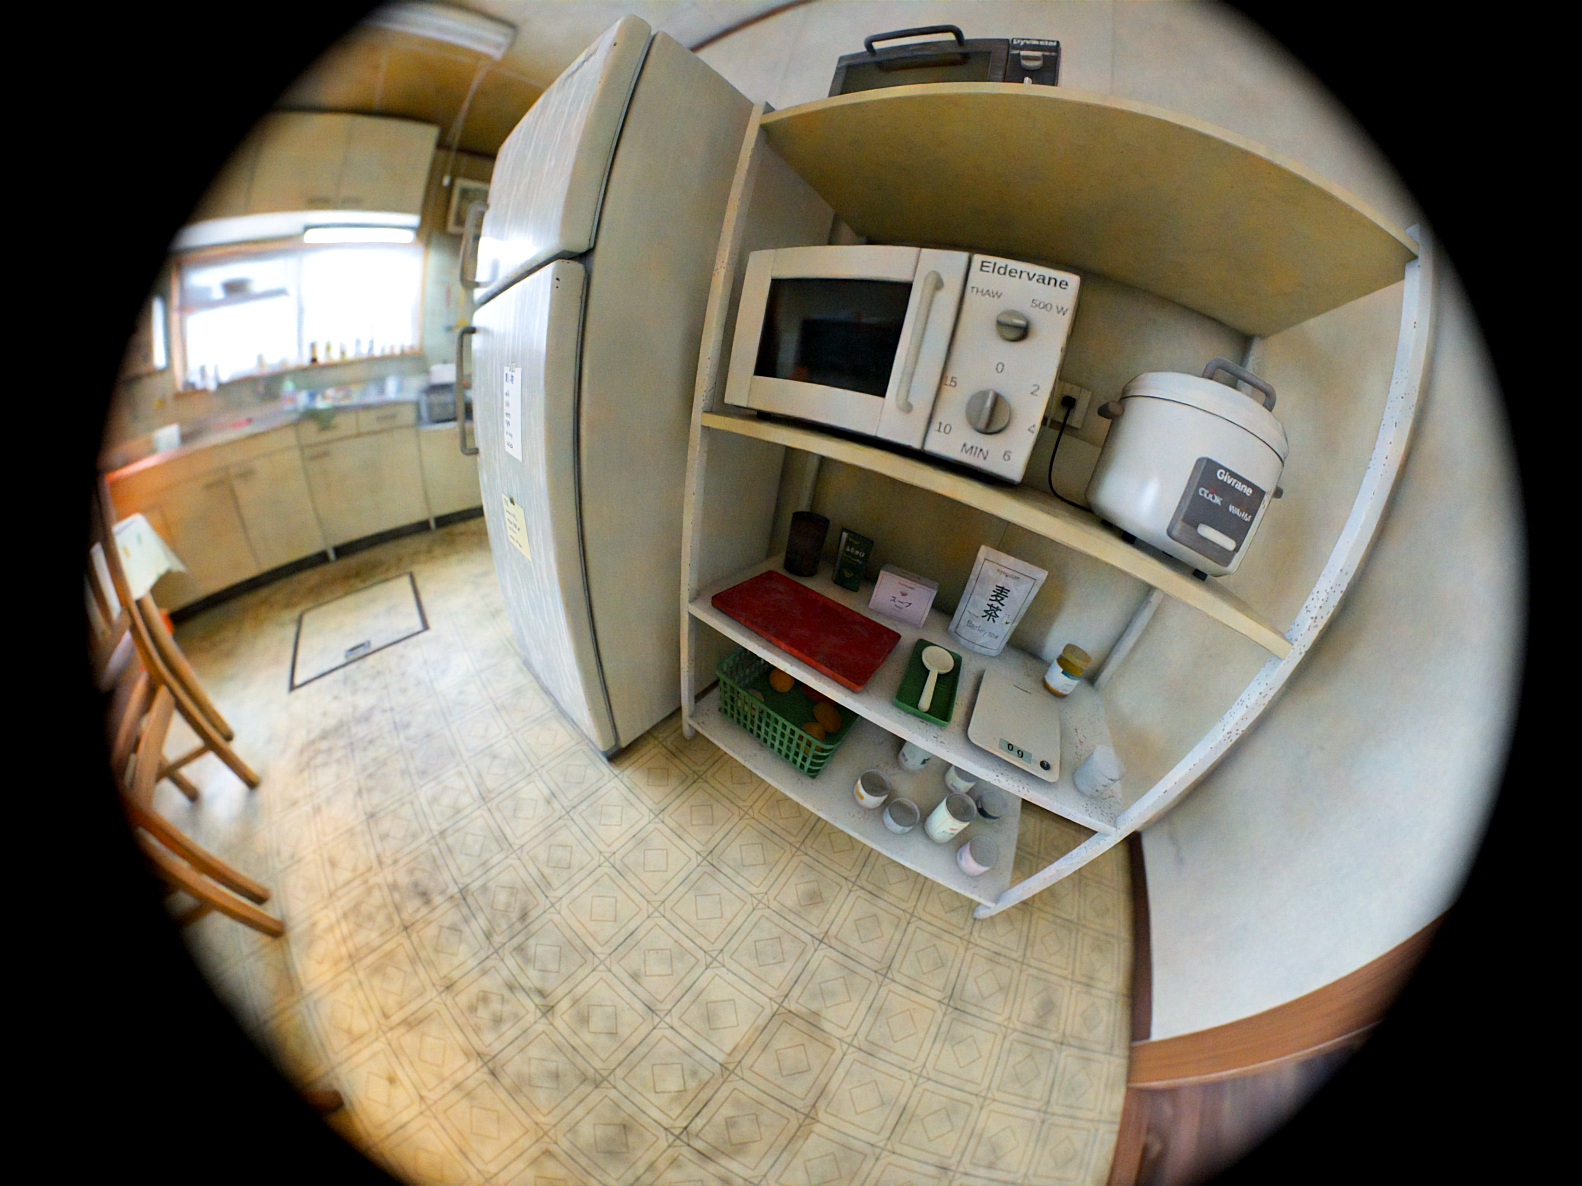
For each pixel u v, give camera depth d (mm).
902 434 401
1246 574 442
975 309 305
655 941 456
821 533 821
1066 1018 336
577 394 406
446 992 217
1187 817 558
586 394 408
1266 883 240
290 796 277
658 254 375
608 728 715
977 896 548
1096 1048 257
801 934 526
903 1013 394
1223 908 298
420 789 506
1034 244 428
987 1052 307
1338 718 243
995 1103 212
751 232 471
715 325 443
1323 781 227
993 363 319
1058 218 329
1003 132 206
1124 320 443
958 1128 181
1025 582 650
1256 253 147
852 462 414
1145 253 296
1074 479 596
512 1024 231
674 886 562
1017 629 778
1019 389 315
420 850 402
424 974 220
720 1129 182
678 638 828
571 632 552
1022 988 416
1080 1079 208
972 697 592
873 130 267
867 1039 349
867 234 591
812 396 442
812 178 410
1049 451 605
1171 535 276
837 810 707
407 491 1239
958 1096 238
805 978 448
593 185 247
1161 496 289
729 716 865
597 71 143
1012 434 337
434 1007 183
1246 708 231
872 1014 392
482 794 575
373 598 912
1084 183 232
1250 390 325
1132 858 664
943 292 314
